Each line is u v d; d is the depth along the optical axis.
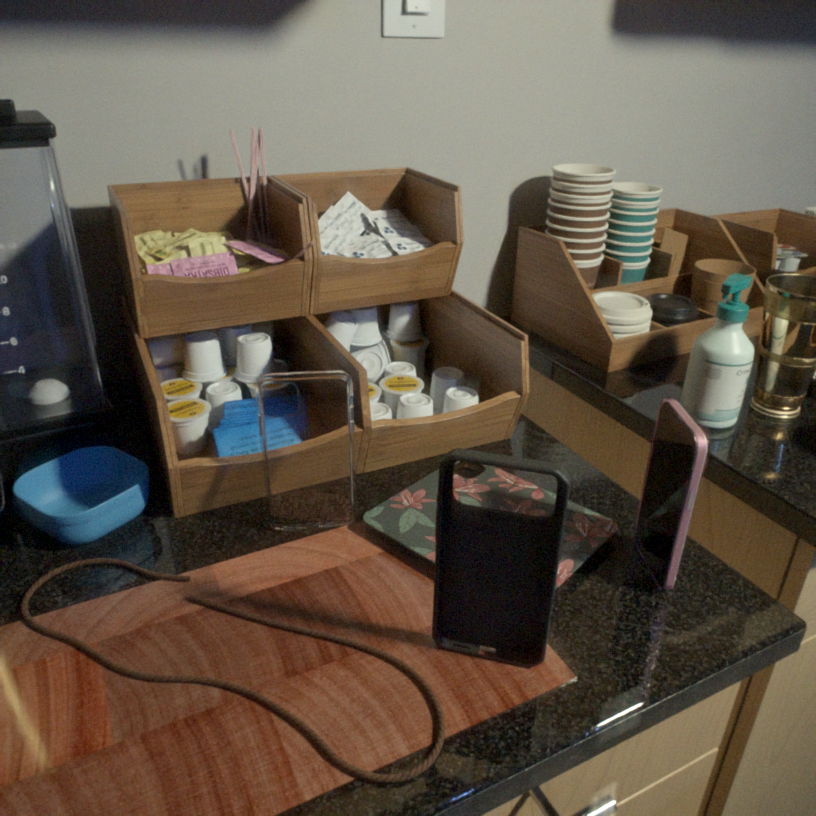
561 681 0.496
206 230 0.813
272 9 0.811
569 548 0.606
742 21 1.131
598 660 0.515
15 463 0.683
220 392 0.776
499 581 0.490
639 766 0.575
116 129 0.789
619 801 0.586
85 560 0.596
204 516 0.660
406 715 0.469
